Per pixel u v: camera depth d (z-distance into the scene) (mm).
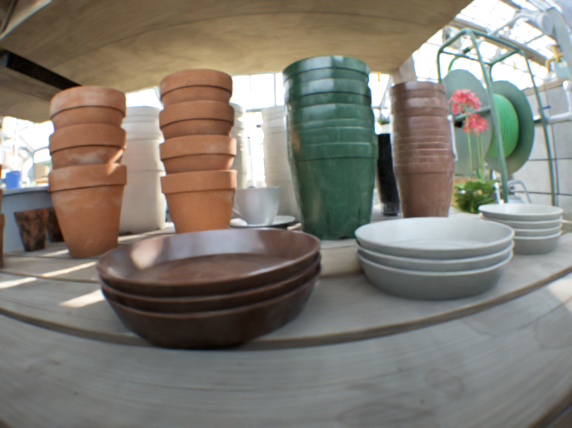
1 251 263
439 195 435
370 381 103
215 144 372
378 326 152
